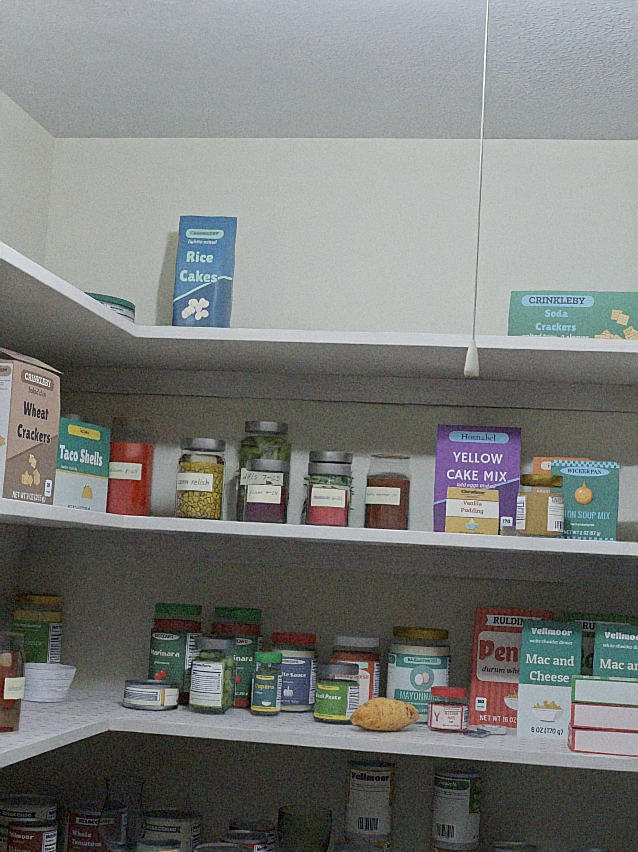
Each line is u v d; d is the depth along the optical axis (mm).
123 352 2205
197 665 2099
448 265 2331
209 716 2069
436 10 1814
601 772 2197
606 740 1880
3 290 1724
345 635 2205
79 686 2357
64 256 2450
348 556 2284
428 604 2273
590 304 2136
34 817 2207
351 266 2360
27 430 1814
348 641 2173
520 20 1830
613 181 2300
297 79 2108
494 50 1942
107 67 2101
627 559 2208
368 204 2367
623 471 2244
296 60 2027
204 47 1996
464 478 2199
